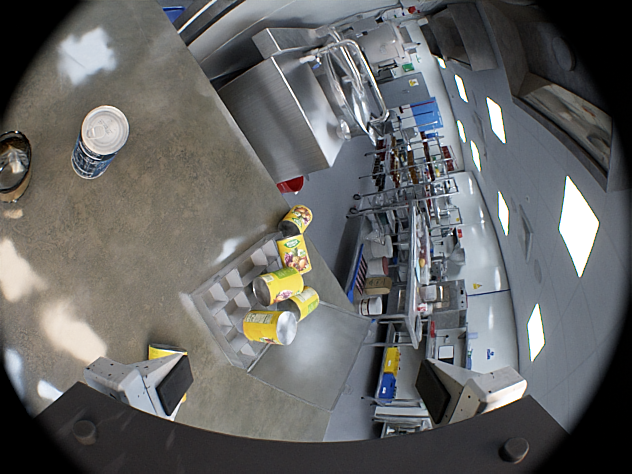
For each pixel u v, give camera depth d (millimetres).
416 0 1068
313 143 840
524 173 2206
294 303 642
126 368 53
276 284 590
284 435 661
